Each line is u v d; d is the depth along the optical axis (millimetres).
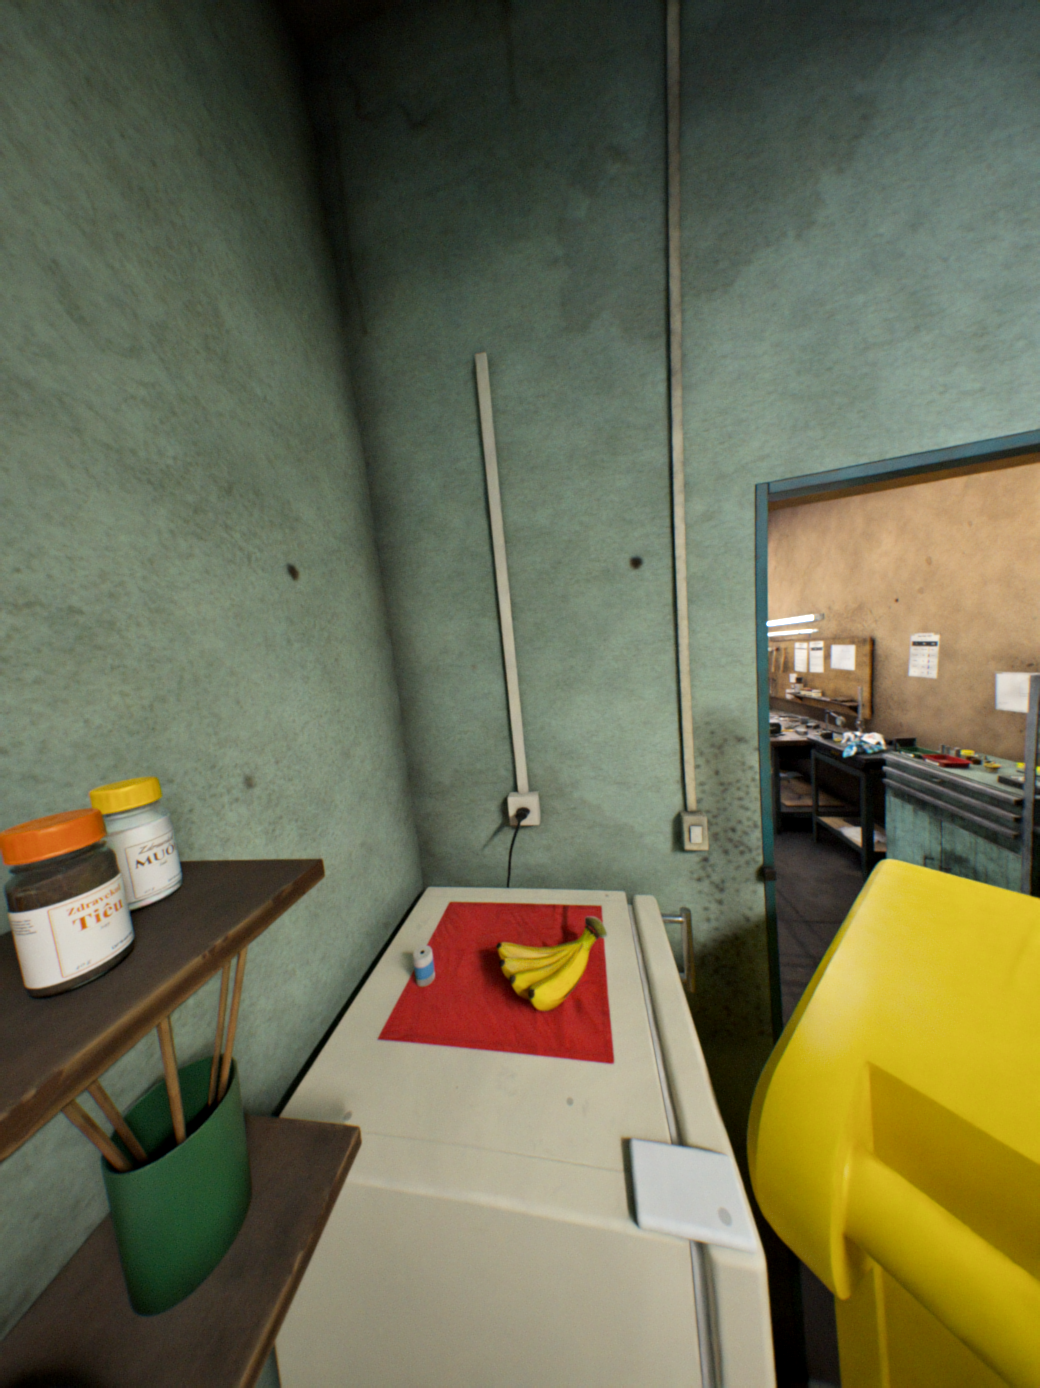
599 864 918
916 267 680
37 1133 331
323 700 683
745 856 855
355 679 781
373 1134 466
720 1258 365
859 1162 390
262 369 617
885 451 717
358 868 748
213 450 520
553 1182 411
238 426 562
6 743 323
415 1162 437
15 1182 320
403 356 842
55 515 363
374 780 822
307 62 804
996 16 633
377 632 878
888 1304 481
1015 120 642
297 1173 377
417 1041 565
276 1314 305
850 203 685
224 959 273
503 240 781
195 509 487
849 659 3283
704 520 781
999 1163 382
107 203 435
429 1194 415
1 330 345
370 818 798
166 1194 302
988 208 658
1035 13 627
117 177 448
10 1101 183
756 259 715
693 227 725
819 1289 1110
